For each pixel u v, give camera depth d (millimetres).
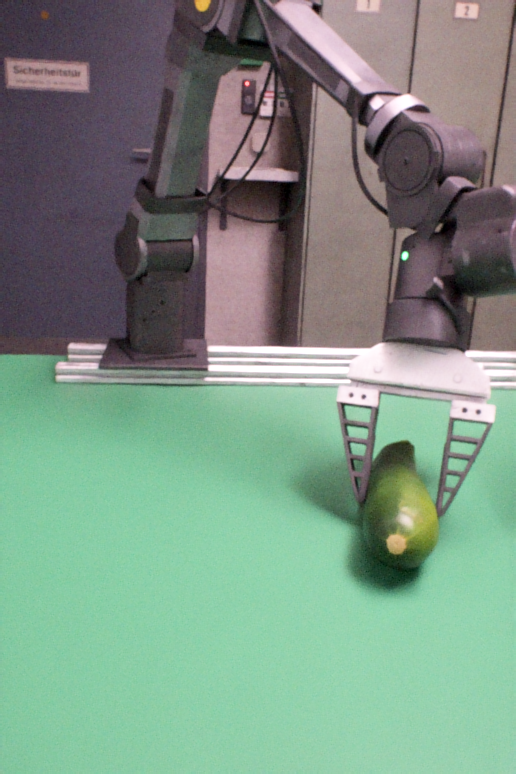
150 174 786
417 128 513
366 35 2140
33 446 655
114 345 902
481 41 2171
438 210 514
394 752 335
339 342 2434
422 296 523
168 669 382
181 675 378
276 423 740
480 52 2180
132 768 320
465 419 522
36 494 566
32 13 2576
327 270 2353
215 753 330
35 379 842
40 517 531
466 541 526
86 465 621
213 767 322
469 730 350
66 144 2722
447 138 514
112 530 518
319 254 2334
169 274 844
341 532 530
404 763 329
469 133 537
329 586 463
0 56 2611
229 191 852
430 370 526
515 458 680
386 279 2378
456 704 367
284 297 2790
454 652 406
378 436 718
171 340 857
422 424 757
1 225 2796
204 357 869
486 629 427
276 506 565
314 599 448
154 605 435
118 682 371
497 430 750
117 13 2597
